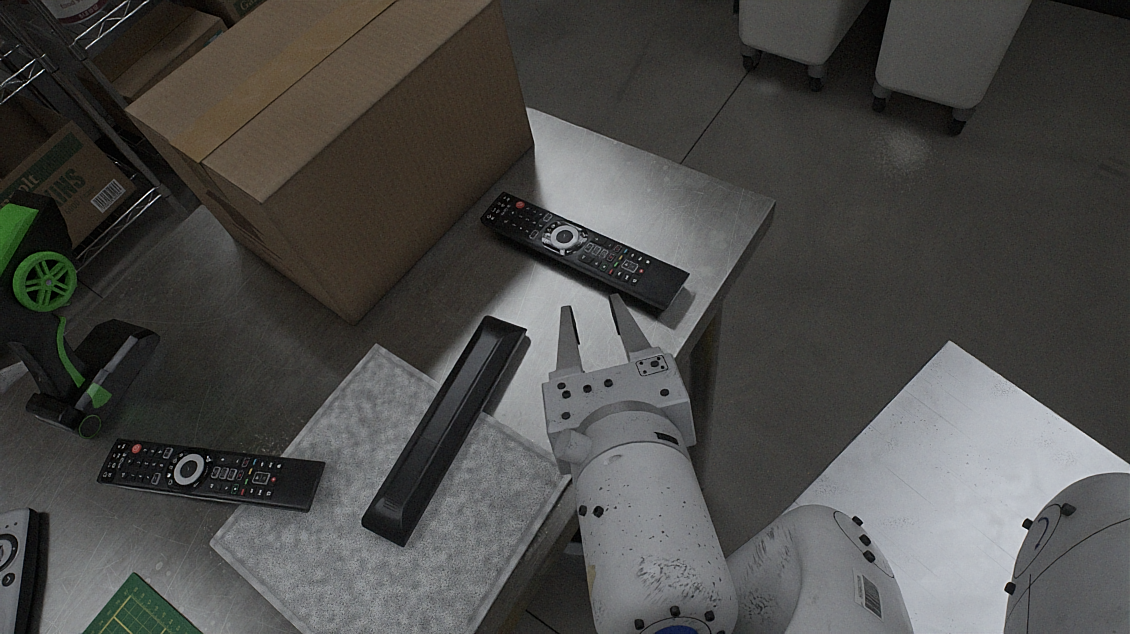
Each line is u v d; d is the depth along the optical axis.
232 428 0.692
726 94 2.113
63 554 0.647
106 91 1.800
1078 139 1.846
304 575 0.601
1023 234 1.721
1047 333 1.579
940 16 1.610
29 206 0.626
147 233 2.158
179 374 0.736
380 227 0.694
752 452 1.536
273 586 0.600
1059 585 0.257
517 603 0.573
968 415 0.605
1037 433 0.588
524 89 2.251
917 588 0.541
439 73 0.658
